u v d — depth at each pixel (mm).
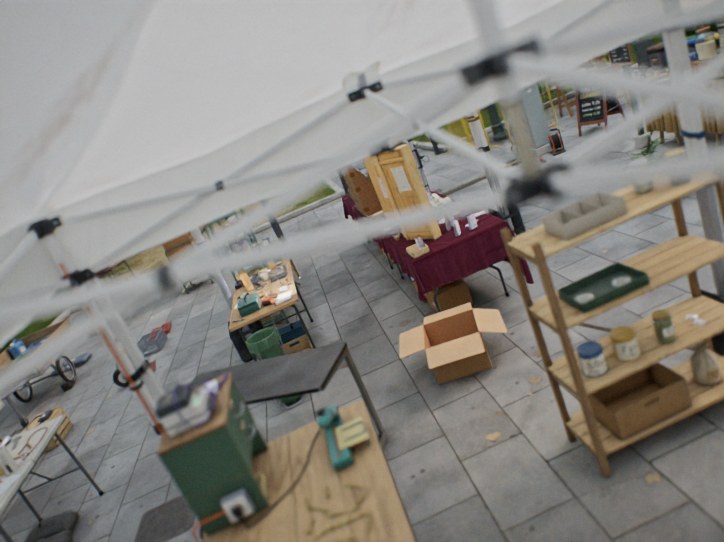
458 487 3128
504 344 4310
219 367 6105
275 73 2080
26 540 4173
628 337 2695
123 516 4149
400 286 6248
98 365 7903
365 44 2148
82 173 2133
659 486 2641
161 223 2483
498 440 3353
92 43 1291
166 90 1843
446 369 4104
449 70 2522
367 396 3686
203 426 2083
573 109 11640
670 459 2756
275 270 5907
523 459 3134
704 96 613
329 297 6811
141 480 4529
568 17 2606
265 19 1732
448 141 1559
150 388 2733
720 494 2484
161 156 2285
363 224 1099
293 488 2227
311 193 13614
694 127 2803
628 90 730
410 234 5024
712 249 2671
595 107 8961
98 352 8525
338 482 2155
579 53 2658
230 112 2201
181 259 1071
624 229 5375
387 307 5846
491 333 4539
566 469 2950
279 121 2494
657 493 2610
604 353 2873
